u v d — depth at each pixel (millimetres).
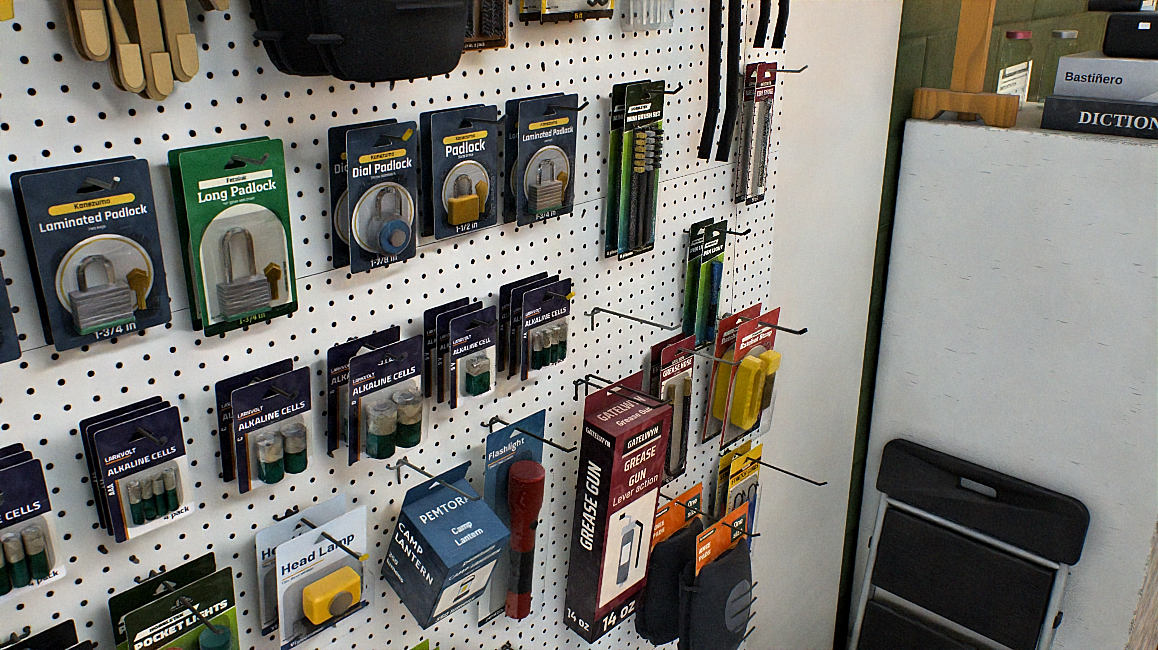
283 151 889
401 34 801
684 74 1376
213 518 989
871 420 2287
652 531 1442
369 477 1130
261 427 935
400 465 1150
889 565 2267
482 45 1045
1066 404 1947
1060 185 1838
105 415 858
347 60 797
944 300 2070
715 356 1569
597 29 1222
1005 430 2055
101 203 784
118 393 882
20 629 871
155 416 855
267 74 911
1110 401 1884
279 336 992
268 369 955
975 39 1901
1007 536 2062
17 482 772
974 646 2260
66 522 877
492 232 1176
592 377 1369
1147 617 2112
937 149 1989
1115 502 1933
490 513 1115
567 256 1289
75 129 800
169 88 794
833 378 2107
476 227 1109
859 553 2423
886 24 1879
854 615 2491
